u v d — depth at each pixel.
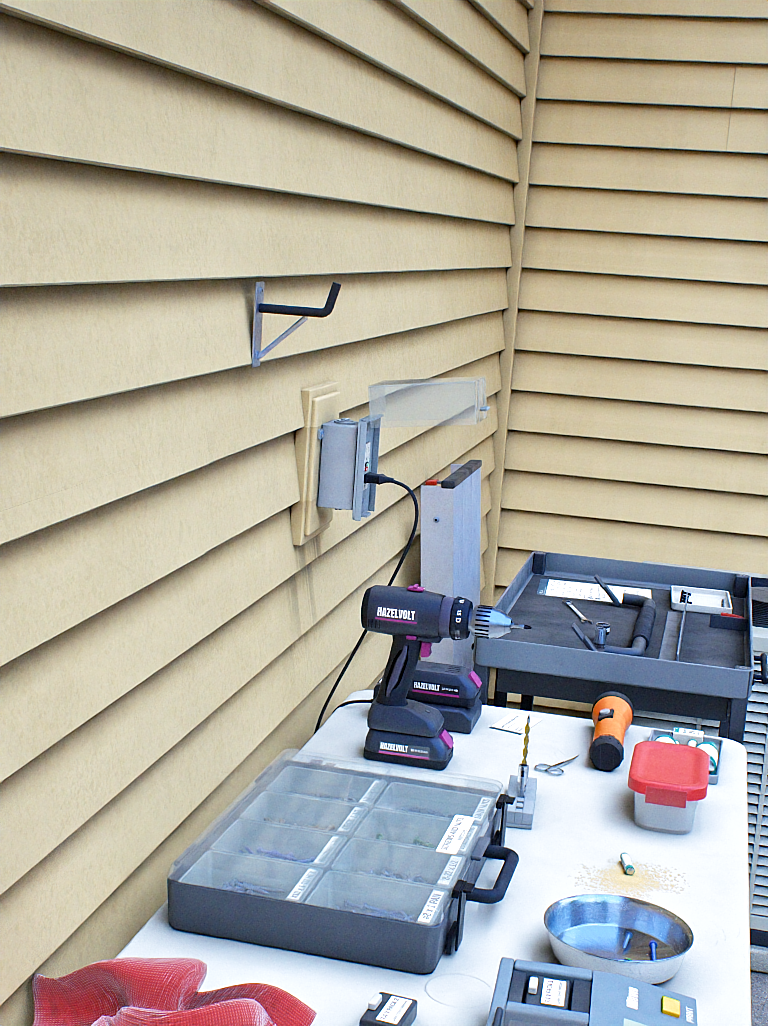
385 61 2.279
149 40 1.399
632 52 3.649
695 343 3.731
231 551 1.838
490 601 3.923
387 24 2.308
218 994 1.323
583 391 3.804
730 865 1.818
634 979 1.406
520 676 2.492
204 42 1.545
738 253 3.678
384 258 2.414
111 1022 1.276
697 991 1.503
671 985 1.512
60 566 1.343
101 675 1.458
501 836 1.776
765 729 3.101
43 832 1.361
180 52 1.475
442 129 2.778
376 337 2.483
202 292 1.641
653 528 3.833
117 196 1.389
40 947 1.378
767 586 3.450
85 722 1.457
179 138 1.506
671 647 2.559
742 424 3.740
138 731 1.578
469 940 1.576
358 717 2.269
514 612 2.732
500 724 2.281
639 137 3.678
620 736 2.146
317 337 2.071
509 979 1.383
